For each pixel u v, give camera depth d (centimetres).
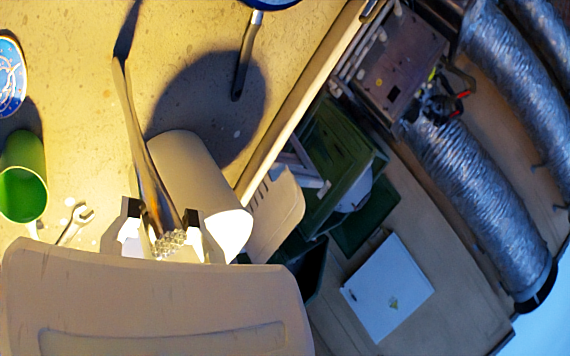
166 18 24.8
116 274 9.8
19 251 6.3
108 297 8.8
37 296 6.2
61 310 6.8
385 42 205.4
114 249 11.1
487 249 200.9
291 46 42.5
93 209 33.2
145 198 14.9
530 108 161.3
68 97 20.9
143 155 16.9
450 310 243.9
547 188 185.4
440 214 258.8
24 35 12.6
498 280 225.5
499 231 180.9
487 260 237.5
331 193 212.7
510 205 174.6
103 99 24.9
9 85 13.0
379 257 294.6
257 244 127.9
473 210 199.7
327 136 218.3
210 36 30.7
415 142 238.1
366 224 305.5
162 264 12.0
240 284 14.4
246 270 15.5
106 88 24.4
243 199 54.7
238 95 40.6
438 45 176.5
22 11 10.9
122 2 19.8
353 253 312.7
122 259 10.5
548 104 140.4
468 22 180.5
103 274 9.3
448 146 206.1
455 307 240.4
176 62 29.6
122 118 28.6
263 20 34.7
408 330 274.5
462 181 201.6
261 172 51.9
